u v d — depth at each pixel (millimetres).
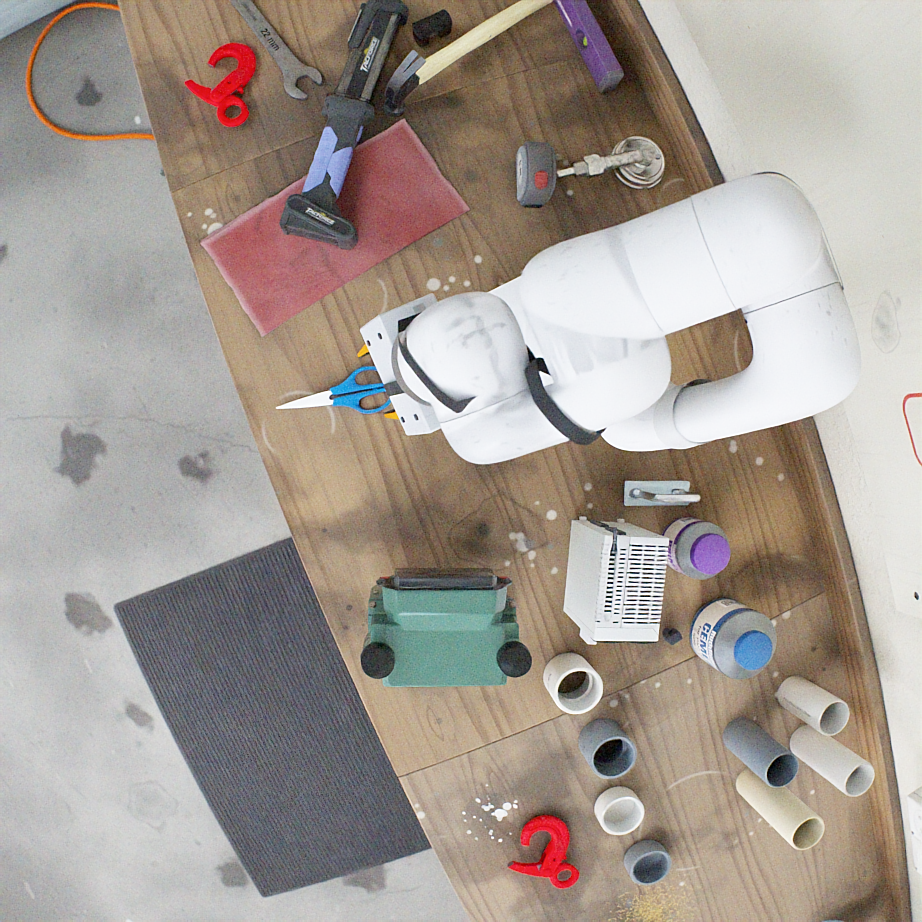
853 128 573
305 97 900
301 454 923
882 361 676
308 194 869
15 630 1747
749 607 929
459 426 545
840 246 672
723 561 880
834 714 911
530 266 508
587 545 871
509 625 749
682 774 984
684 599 975
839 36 528
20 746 1754
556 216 943
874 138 552
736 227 432
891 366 664
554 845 949
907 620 831
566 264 486
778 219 422
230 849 1819
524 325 862
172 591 1784
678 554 902
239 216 904
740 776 987
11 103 1696
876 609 903
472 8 924
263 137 905
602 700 969
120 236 1747
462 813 956
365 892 1857
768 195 425
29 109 1703
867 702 951
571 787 969
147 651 1781
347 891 1852
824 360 506
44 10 1667
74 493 1756
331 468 927
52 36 1699
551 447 952
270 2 897
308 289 914
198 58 891
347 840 1844
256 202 907
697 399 611
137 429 1768
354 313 924
